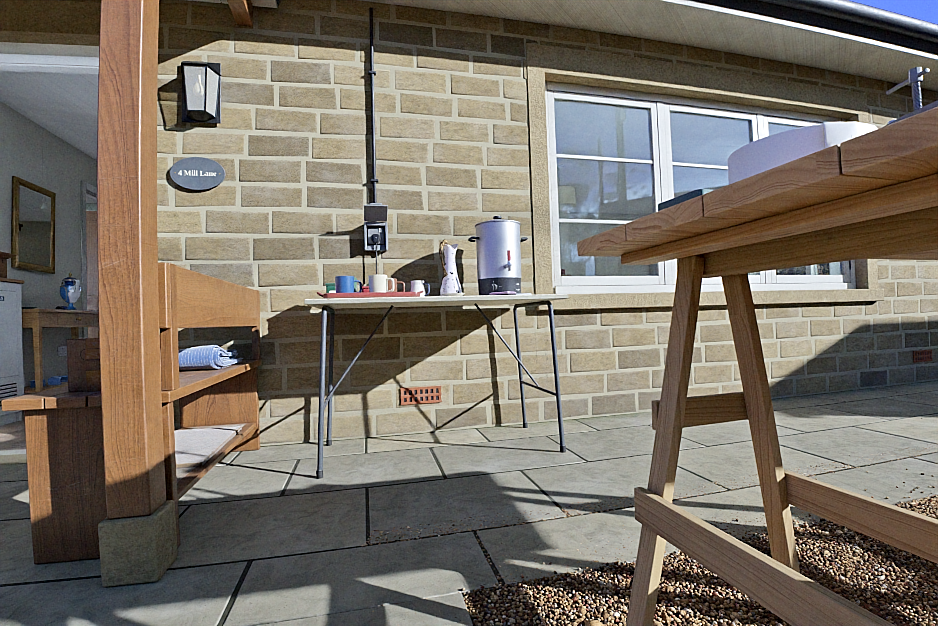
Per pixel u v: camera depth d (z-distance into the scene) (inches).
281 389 91.64
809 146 18.16
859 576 39.06
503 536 50.04
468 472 71.90
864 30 111.25
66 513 45.30
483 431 98.26
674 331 32.43
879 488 57.54
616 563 43.20
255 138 91.08
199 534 51.88
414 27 99.15
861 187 16.04
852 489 57.84
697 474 67.03
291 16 92.99
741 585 23.06
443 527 52.84
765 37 112.24
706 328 115.98
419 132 99.04
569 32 108.02
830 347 126.08
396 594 39.65
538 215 105.08
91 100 130.63
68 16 82.72
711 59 117.93
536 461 76.22
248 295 81.44
